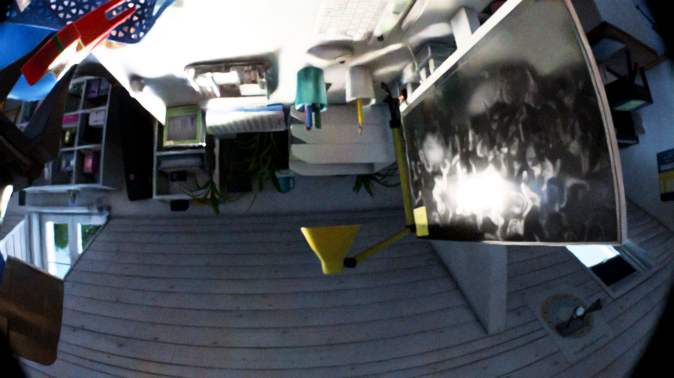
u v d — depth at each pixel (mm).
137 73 681
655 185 1982
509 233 400
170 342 1221
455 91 512
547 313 1308
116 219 2203
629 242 1740
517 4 319
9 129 130
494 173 431
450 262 1717
